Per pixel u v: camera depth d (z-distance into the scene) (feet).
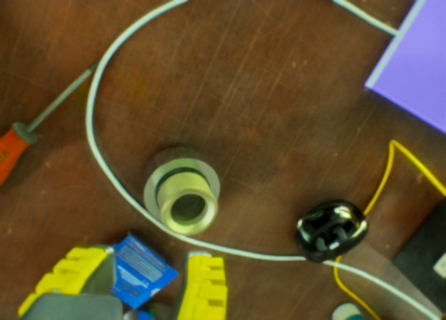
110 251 0.614
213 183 0.979
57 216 0.999
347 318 1.467
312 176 1.195
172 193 0.855
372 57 1.074
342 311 1.498
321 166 1.189
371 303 1.580
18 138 0.823
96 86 0.881
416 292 1.643
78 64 0.856
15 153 0.837
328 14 0.980
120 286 1.114
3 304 1.065
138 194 1.042
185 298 0.512
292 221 1.252
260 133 1.073
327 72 1.052
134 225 1.080
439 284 1.302
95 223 1.041
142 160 1.002
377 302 1.589
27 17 0.789
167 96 0.948
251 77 0.992
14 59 0.815
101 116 0.921
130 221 1.071
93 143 0.935
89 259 0.583
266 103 1.038
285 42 0.979
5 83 0.829
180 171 0.922
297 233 1.143
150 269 1.120
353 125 1.157
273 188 1.170
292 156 1.140
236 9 0.907
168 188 0.886
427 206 1.420
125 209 1.050
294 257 1.315
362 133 1.181
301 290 1.414
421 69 1.101
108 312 0.307
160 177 0.926
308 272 1.383
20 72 0.829
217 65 0.952
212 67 0.950
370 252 1.437
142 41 0.875
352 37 1.029
